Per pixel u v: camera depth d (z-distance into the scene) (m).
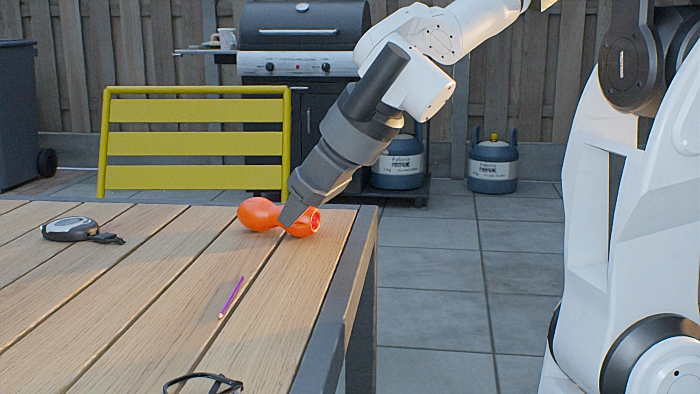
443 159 4.555
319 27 3.647
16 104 4.285
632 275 0.762
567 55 4.275
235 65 4.597
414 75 0.820
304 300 0.753
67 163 4.960
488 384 2.008
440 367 2.107
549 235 3.382
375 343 1.168
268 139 1.556
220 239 0.964
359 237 0.969
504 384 2.007
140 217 1.071
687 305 0.790
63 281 0.810
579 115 0.833
